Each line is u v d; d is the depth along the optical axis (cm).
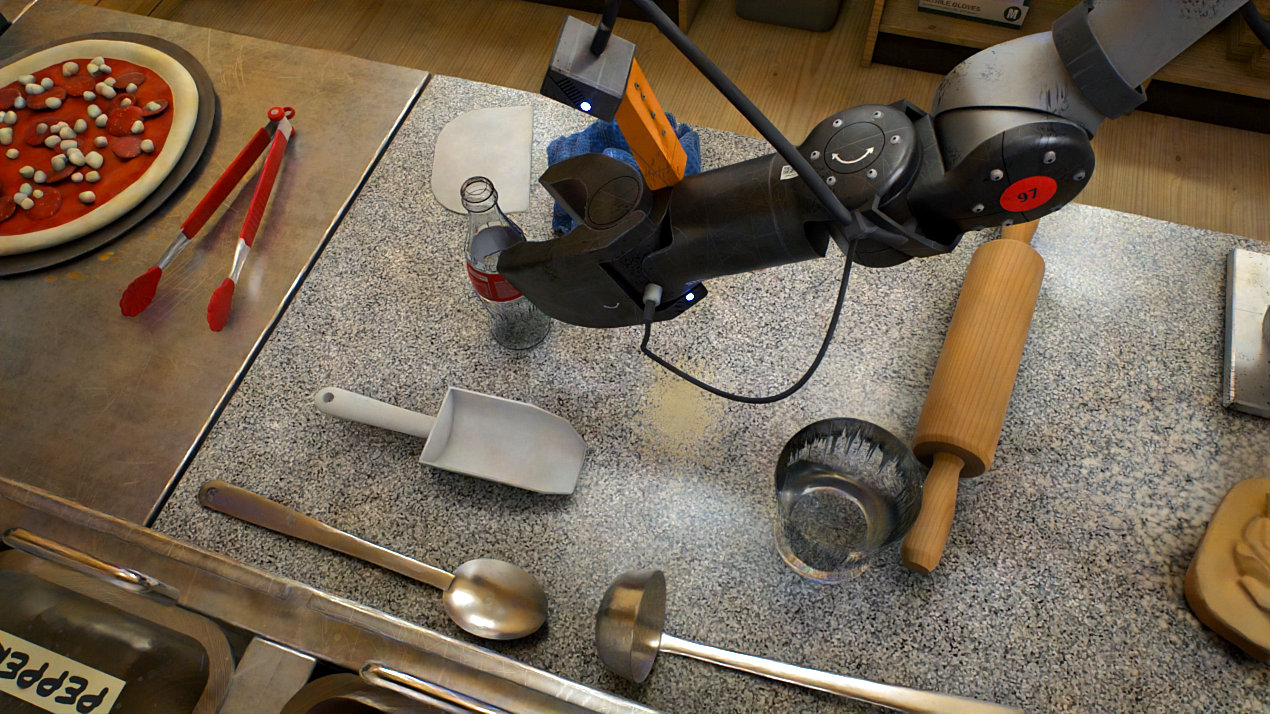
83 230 76.3
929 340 66.8
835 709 54.0
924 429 58.4
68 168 80.4
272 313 72.0
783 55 211.6
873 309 68.5
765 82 207.3
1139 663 54.2
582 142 76.2
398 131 81.8
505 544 60.7
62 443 67.0
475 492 62.8
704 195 47.7
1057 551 58.0
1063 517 59.2
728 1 222.8
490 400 63.1
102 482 65.1
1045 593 56.7
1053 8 195.6
